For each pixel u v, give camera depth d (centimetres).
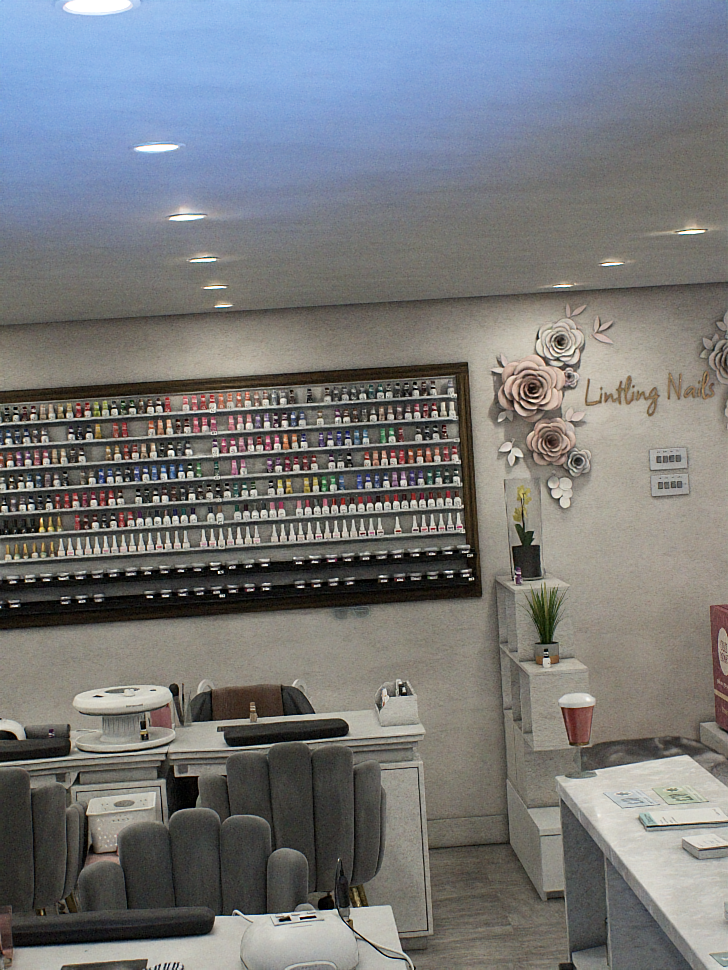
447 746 738.5
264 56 219.4
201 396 723.8
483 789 740.0
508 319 733.3
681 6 205.5
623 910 293.8
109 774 593.4
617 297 735.4
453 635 736.9
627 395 737.1
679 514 740.2
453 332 732.2
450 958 589.4
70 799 603.5
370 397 727.0
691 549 741.0
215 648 731.7
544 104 268.0
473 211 410.2
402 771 595.5
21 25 194.1
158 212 373.6
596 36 219.8
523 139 302.5
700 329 737.8
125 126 264.0
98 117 254.8
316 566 721.7
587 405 736.4
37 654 727.8
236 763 529.0
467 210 407.3
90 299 610.9
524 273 618.1
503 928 619.4
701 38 224.9
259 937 342.9
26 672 727.8
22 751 585.9
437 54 224.9
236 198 358.4
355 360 730.4
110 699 590.6
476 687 738.2
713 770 656.6
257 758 527.9
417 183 352.8
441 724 738.0
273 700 666.2
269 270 538.4
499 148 311.4
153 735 605.1
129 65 219.5
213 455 723.0
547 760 680.7
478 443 734.5
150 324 725.3
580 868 341.1
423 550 734.1
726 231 502.6
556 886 648.6
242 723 632.0
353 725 613.9
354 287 634.5
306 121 270.0
